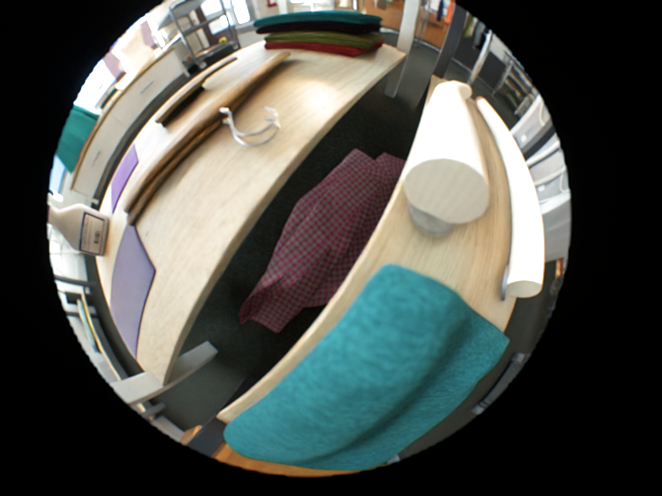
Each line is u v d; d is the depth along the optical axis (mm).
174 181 157
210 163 157
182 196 148
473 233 139
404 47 237
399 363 58
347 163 372
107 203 180
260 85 198
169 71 602
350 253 328
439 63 206
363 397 52
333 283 314
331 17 130
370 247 148
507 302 92
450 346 62
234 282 328
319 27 170
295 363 119
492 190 150
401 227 151
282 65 219
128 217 137
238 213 137
